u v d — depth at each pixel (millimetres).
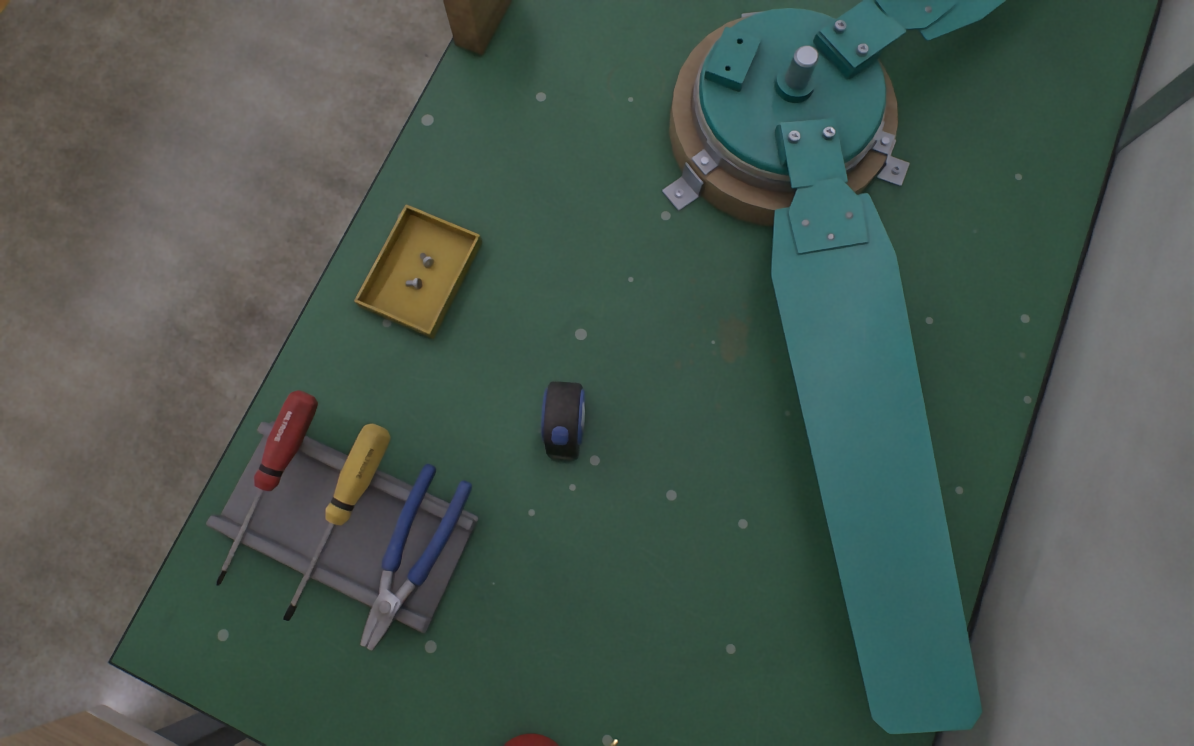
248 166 1669
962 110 760
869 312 617
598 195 749
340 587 642
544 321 719
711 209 742
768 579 654
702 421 690
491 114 776
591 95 777
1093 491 559
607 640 646
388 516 674
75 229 1644
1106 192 735
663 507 672
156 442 1521
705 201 744
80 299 1603
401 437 695
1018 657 565
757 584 653
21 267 1626
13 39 1771
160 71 1737
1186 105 657
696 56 743
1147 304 591
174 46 1753
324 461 670
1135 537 495
